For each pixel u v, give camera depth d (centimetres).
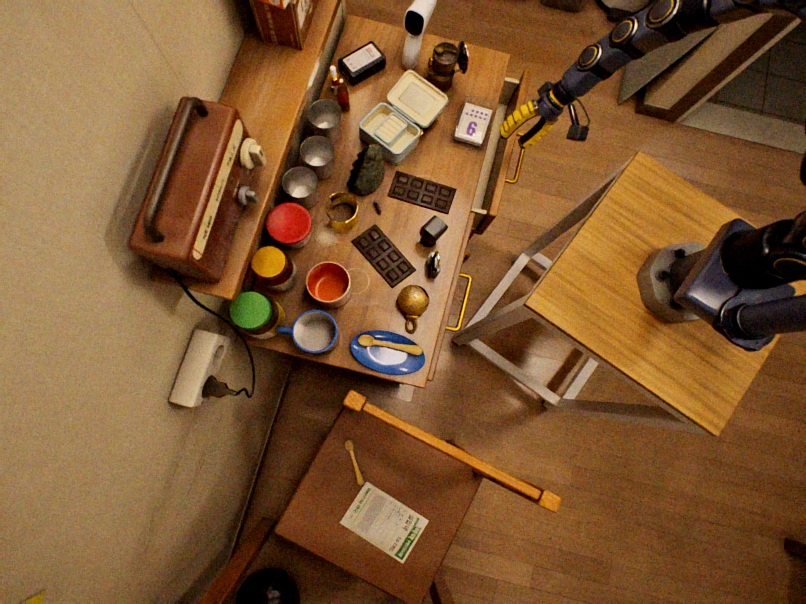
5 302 33.6
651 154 185.9
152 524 74.3
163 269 52.3
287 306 88.3
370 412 78.3
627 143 186.4
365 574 112.7
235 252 53.0
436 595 130.3
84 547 54.8
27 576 45.4
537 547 156.3
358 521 113.8
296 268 87.1
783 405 168.4
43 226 35.1
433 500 116.5
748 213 182.4
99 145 38.6
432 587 136.9
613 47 68.9
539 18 196.2
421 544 114.5
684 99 175.5
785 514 161.2
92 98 36.4
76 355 43.3
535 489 77.0
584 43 194.6
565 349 169.6
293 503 115.2
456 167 95.0
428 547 114.4
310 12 57.6
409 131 94.2
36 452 41.6
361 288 89.5
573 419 164.9
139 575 74.9
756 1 53.8
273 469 158.1
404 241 91.6
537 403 165.5
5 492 39.1
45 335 38.6
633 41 66.5
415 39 90.5
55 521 47.5
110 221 42.8
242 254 53.0
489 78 99.2
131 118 41.6
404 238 91.7
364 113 96.6
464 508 116.4
